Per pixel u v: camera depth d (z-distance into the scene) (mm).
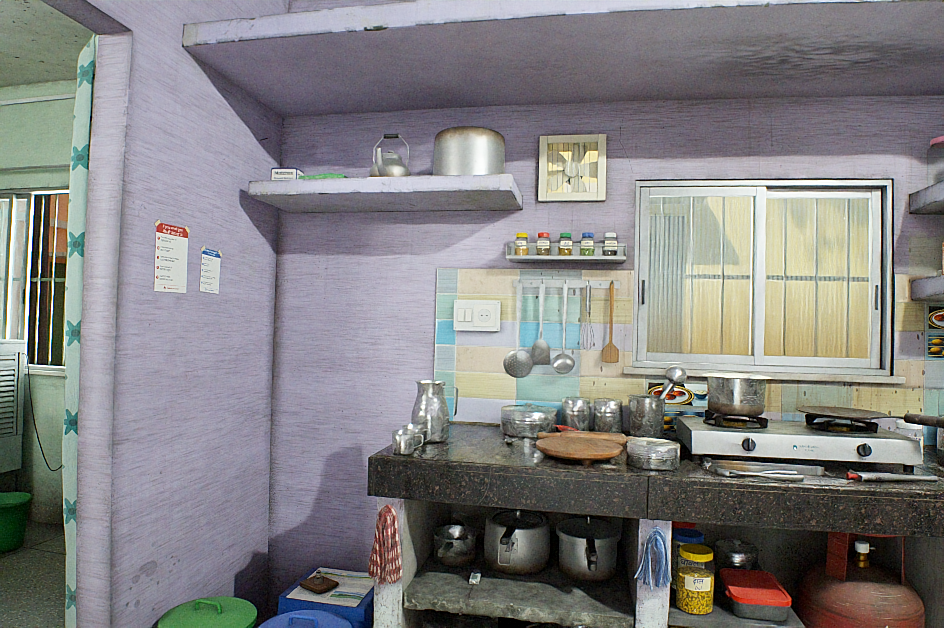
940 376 1954
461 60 1900
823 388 2028
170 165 1804
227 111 2084
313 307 2415
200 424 1984
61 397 3347
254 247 2291
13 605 2345
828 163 2052
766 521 1455
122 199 1614
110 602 1587
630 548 1766
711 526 2098
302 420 2413
